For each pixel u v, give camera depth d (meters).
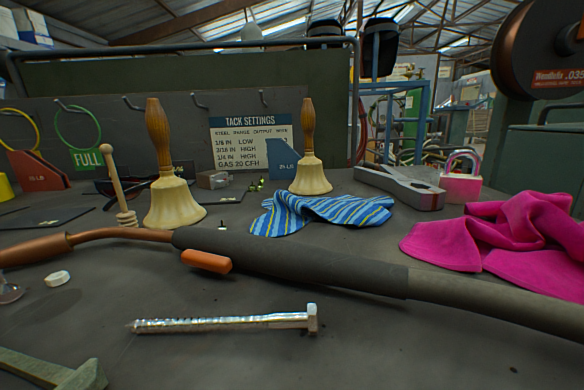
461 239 0.212
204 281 0.208
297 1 5.225
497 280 0.193
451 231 0.223
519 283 0.185
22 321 0.173
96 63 0.824
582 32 0.409
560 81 0.456
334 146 0.915
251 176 0.584
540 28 0.429
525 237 0.212
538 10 0.421
